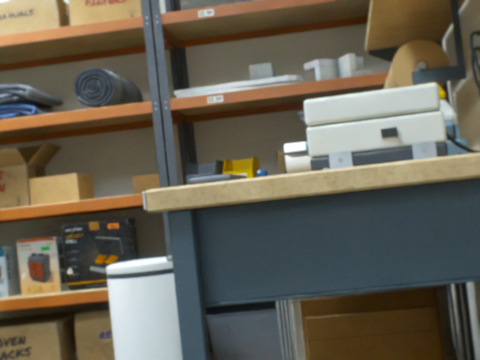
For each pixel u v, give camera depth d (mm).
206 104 3993
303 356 2836
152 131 4642
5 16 4241
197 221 1414
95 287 4116
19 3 4238
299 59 4559
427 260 1366
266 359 4026
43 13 4225
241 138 4581
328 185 1330
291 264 1393
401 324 2527
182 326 1370
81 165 4683
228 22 4308
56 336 4100
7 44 4122
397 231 1374
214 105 4301
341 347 2546
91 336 4141
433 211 1368
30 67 4719
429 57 2394
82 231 4132
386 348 2530
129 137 4656
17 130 4459
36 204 4178
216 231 1409
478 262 1357
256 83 4016
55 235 4687
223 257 1406
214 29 4433
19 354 4111
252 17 4254
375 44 2976
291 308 2847
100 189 4665
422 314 2520
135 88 4465
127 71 4671
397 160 1455
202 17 4010
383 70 4503
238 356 4035
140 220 4632
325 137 1479
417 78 2372
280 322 2502
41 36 4103
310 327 2559
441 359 2509
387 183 1319
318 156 1483
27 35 4111
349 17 4489
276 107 4544
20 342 4111
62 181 4152
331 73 4071
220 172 4164
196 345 1366
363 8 4316
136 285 3337
